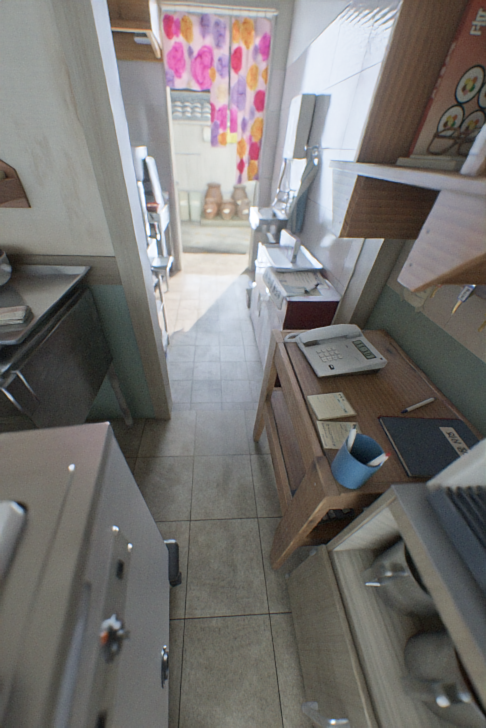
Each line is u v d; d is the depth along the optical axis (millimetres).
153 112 2254
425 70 478
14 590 227
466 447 572
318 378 749
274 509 1131
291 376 751
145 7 1621
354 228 633
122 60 2048
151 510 1111
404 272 424
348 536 516
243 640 828
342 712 504
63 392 755
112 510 356
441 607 304
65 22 536
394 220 625
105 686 285
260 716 718
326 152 1370
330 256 1329
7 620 212
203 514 1106
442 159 426
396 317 914
